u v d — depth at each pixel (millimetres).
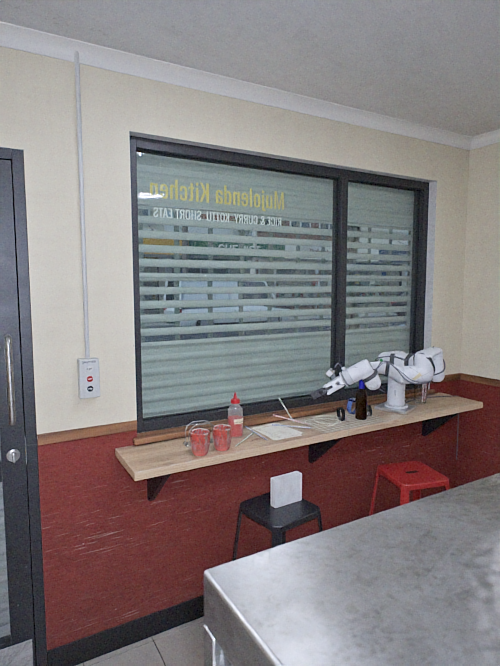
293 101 2259
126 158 1912
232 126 2134
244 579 381
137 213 2007
